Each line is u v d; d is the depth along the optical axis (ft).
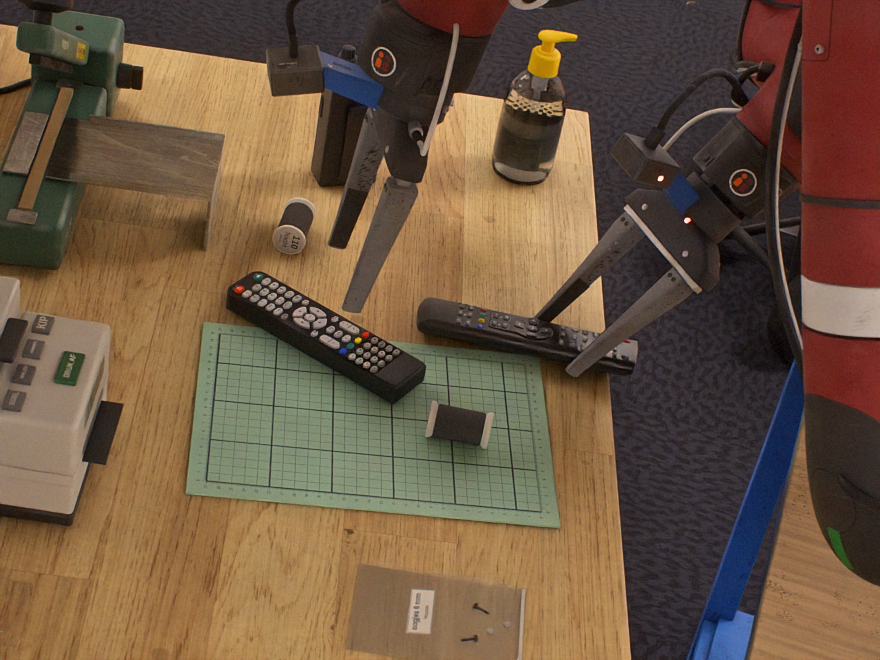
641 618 8.875
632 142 5.096
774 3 5.460
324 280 5.624
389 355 5.251
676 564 9.207
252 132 6.213
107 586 4.509
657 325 10.765
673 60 13.338
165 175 5.595
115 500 4.745
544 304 5.701
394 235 4.933
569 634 4.622
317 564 4.677
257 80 6.482
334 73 4.809
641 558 9.202
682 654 8.730
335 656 4.445
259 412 5.086
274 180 6.008
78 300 5.364
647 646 8.736
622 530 9.342
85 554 4.581
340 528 4.792
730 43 13.682
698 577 9.158
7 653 4.297
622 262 11.218
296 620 4.517
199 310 5.414
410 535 4.811
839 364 3.708
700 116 5.493
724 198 5.301
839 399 3.726
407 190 4.843
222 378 5.175
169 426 4.998
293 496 4.845
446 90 4.674
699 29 13.782
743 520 7.918
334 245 5.352
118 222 5.694
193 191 5.512
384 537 4.791
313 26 12.915
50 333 4.687
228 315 5.417
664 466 9.783
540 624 4.633
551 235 6.005
